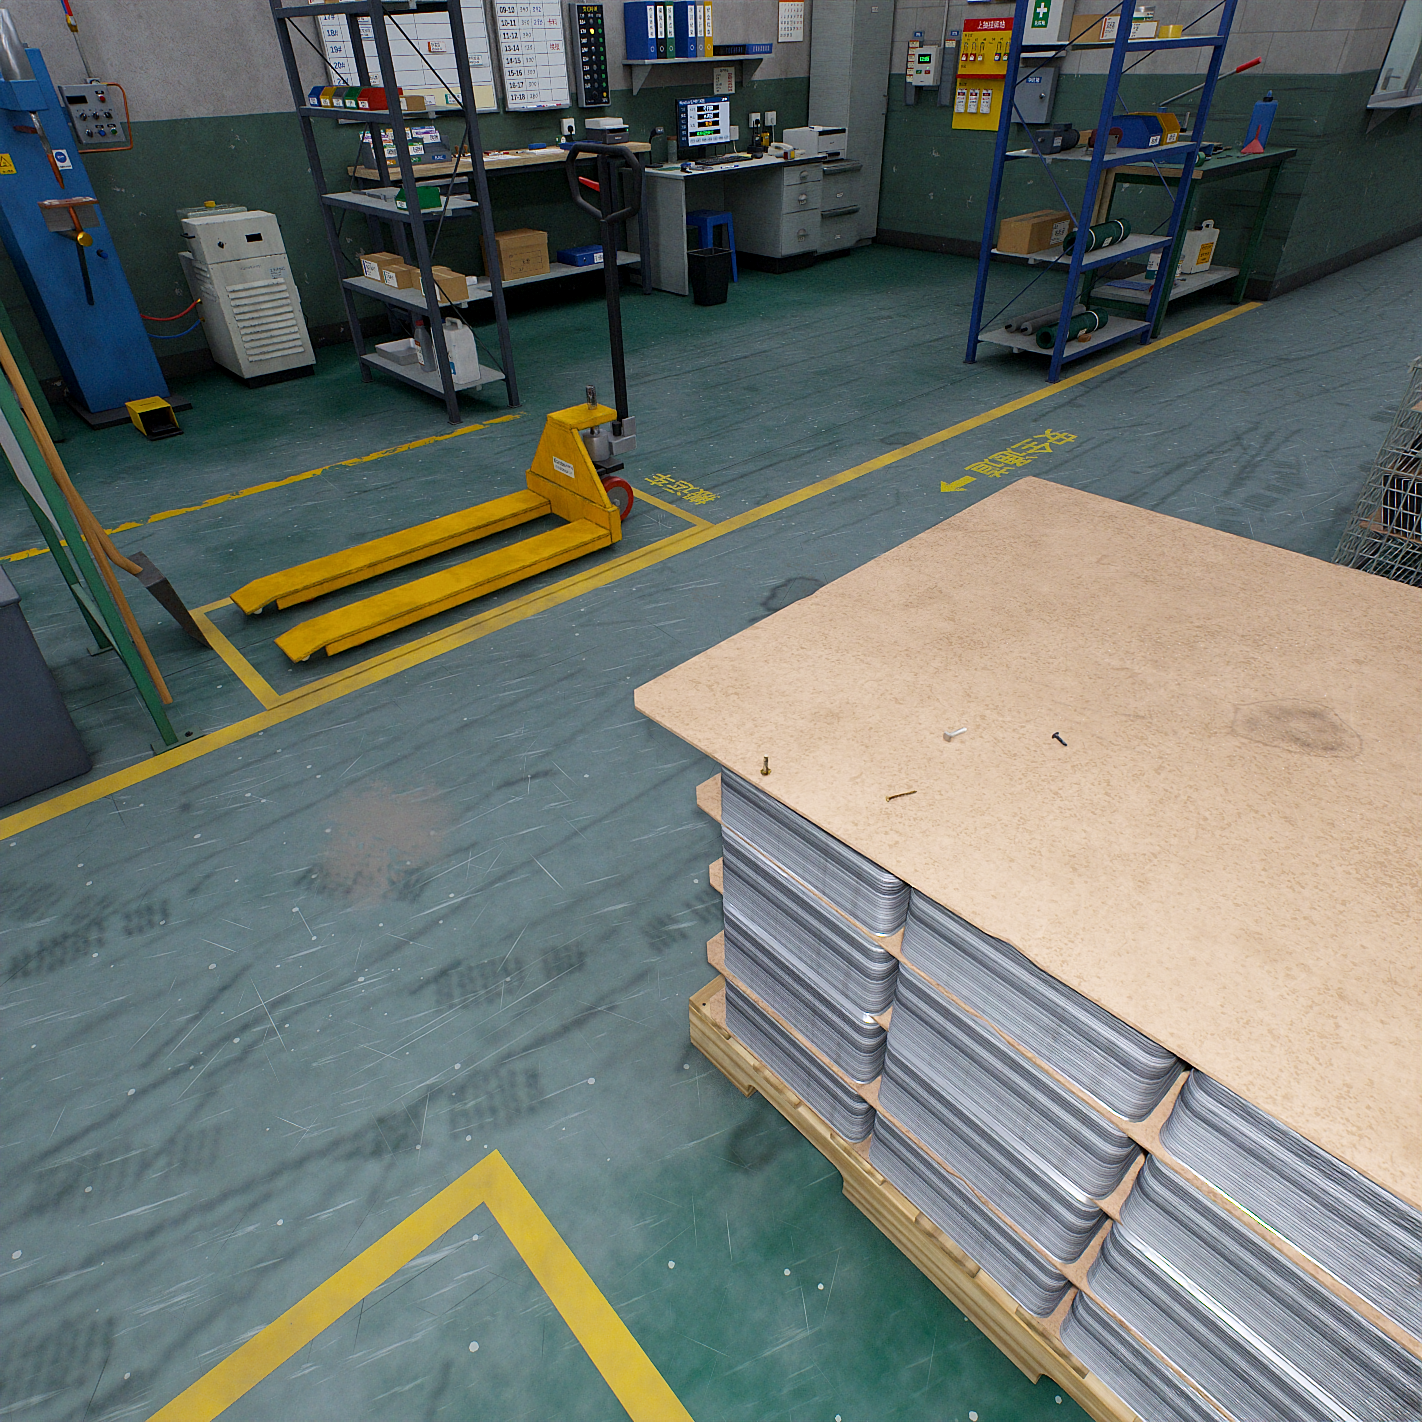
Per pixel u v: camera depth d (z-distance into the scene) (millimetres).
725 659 1303
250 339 4836
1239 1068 776
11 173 4013
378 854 2083
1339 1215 761
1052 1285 1133
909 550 1561
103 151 4426
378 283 4603
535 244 5877
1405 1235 719
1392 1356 778
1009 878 954
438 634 2854
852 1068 1275
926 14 6779
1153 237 4894
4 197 4031
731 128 6856
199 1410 1244
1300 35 5267
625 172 6375
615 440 3350
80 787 2301
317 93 4242
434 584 2942
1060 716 1175
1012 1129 1053
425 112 3808
